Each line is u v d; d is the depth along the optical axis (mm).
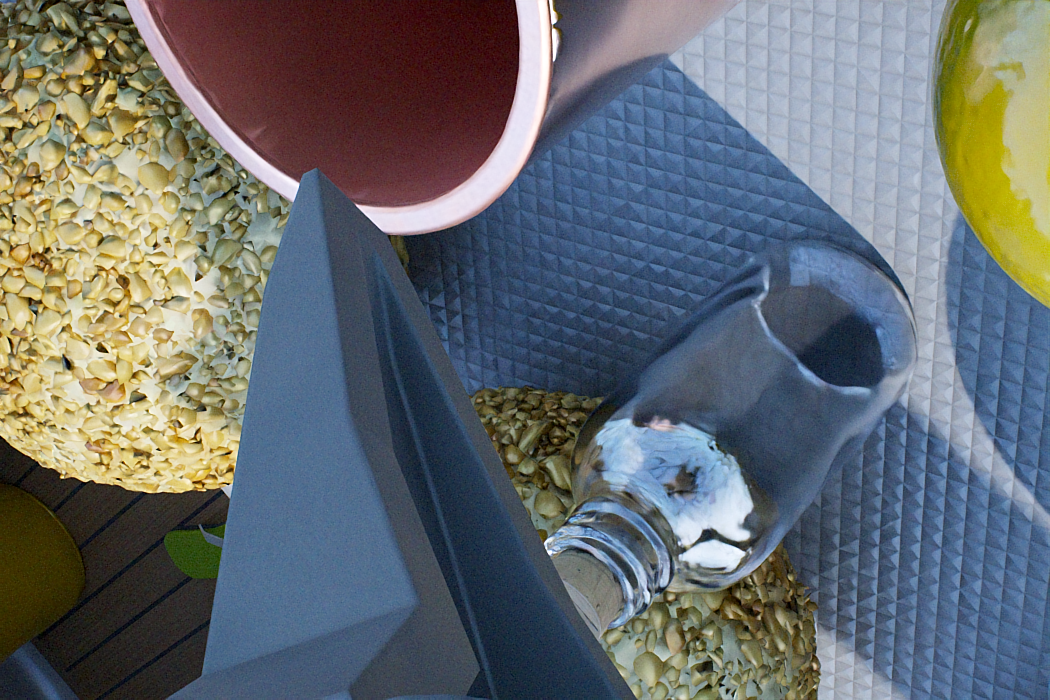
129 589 2429
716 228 392
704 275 400
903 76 351
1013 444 378
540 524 368
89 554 2440
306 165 317
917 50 347
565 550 323
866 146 363
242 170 381
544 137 288
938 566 404
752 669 377
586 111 300
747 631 374
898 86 353
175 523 2298
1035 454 376
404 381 160
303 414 137
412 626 109
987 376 374
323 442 133
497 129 324
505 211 422
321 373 140
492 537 152
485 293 438
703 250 397
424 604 115
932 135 354
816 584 426
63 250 377
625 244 408
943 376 379
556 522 368
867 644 426
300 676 103
